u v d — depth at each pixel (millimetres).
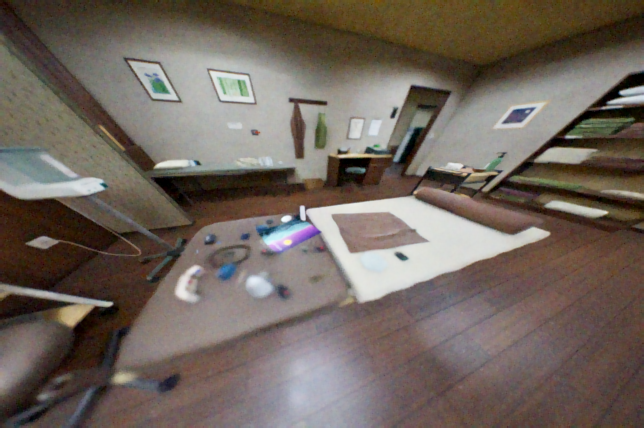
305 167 2670
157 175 1581
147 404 509
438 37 1643
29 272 826
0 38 571
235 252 582
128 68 1351
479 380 571
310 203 2099
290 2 1247
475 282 967
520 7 1260
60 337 362
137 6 1153
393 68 1939
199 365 598
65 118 739
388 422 484
